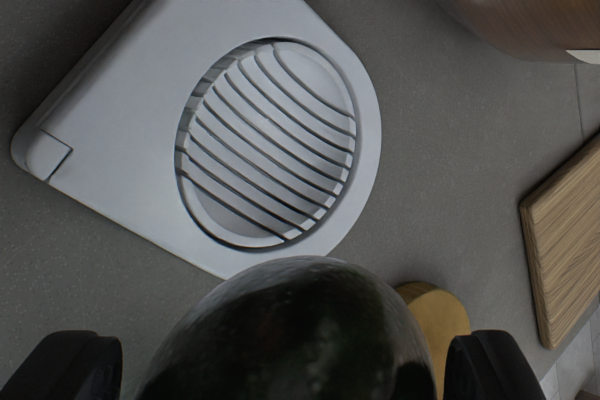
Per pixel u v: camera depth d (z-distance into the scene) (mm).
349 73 225
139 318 178
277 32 200
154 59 166
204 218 176
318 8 245
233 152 202
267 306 85
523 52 288
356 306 90
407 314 100
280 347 79
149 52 165
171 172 167
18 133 151
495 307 330
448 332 274
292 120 223
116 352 82
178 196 168
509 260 344
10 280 151
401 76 282
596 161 417
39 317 156
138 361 176
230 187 200
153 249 183
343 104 226
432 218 292
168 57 169
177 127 170
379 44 271
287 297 88
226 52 185
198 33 177
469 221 316
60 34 166
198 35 177
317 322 84
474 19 273
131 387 173
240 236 185
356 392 77
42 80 162
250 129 208
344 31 255
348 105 226
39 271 157
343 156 224
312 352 79
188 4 175
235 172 204
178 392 75
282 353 78
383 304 95
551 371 2094
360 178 226
